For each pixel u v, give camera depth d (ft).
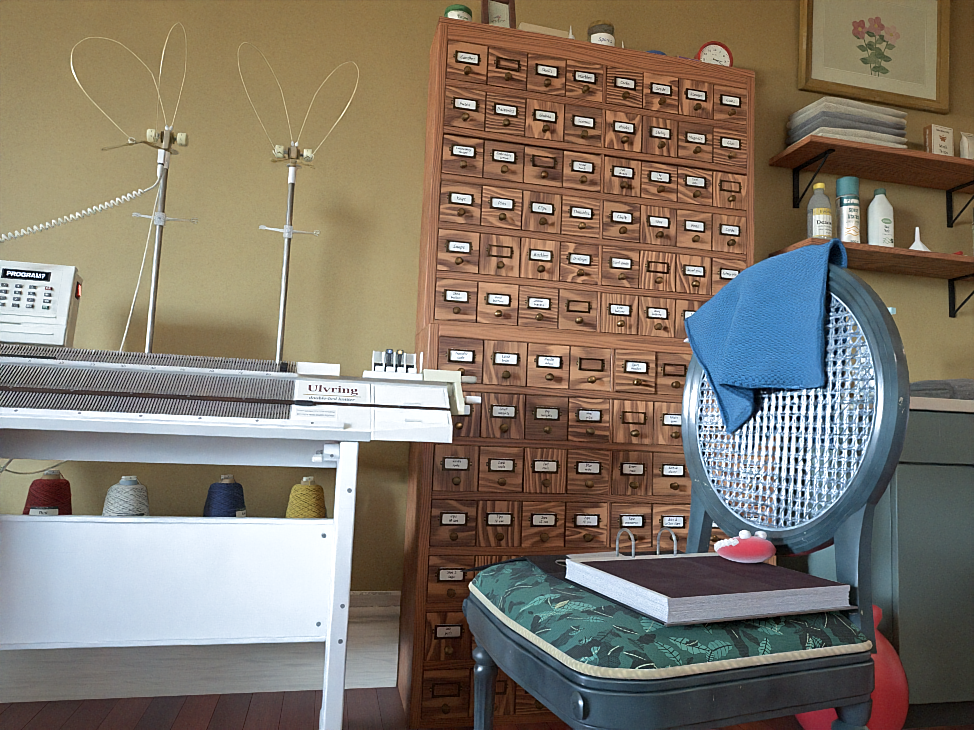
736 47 7.212
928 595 5.289
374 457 6.016
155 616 4.546
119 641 4.464
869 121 6.755
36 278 4.690
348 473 3.981
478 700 3.770
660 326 6.030
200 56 5.976
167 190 5.820
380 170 6.247
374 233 6.185
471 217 5.797
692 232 6.256
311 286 6.020
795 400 3.913
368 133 6.251
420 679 5.064
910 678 5.191
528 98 6.020
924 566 5.303
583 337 5.582
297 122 6.115
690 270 6.214
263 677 5.608
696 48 7.102
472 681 5.147
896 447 3.019
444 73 5.855
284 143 6.074
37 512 4.926
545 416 5.449
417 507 5.313
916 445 5.382
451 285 5.709
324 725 3.838
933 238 7.572
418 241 6.269
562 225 5.972
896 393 3.019
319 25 6.235
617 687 2.500
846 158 6.914
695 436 4.358
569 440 5.480
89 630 4.453
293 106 6.120
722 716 2.609
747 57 7.232
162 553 4.588
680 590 2.768
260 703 5.370
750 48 7.250
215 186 5.911
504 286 5.808
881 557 5.404
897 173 7.239
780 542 3.525
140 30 5.882
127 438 4.648
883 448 3.027
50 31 5.721
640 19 6.983
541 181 5.963
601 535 5.467
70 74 5.727
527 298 5.838
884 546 5.382
